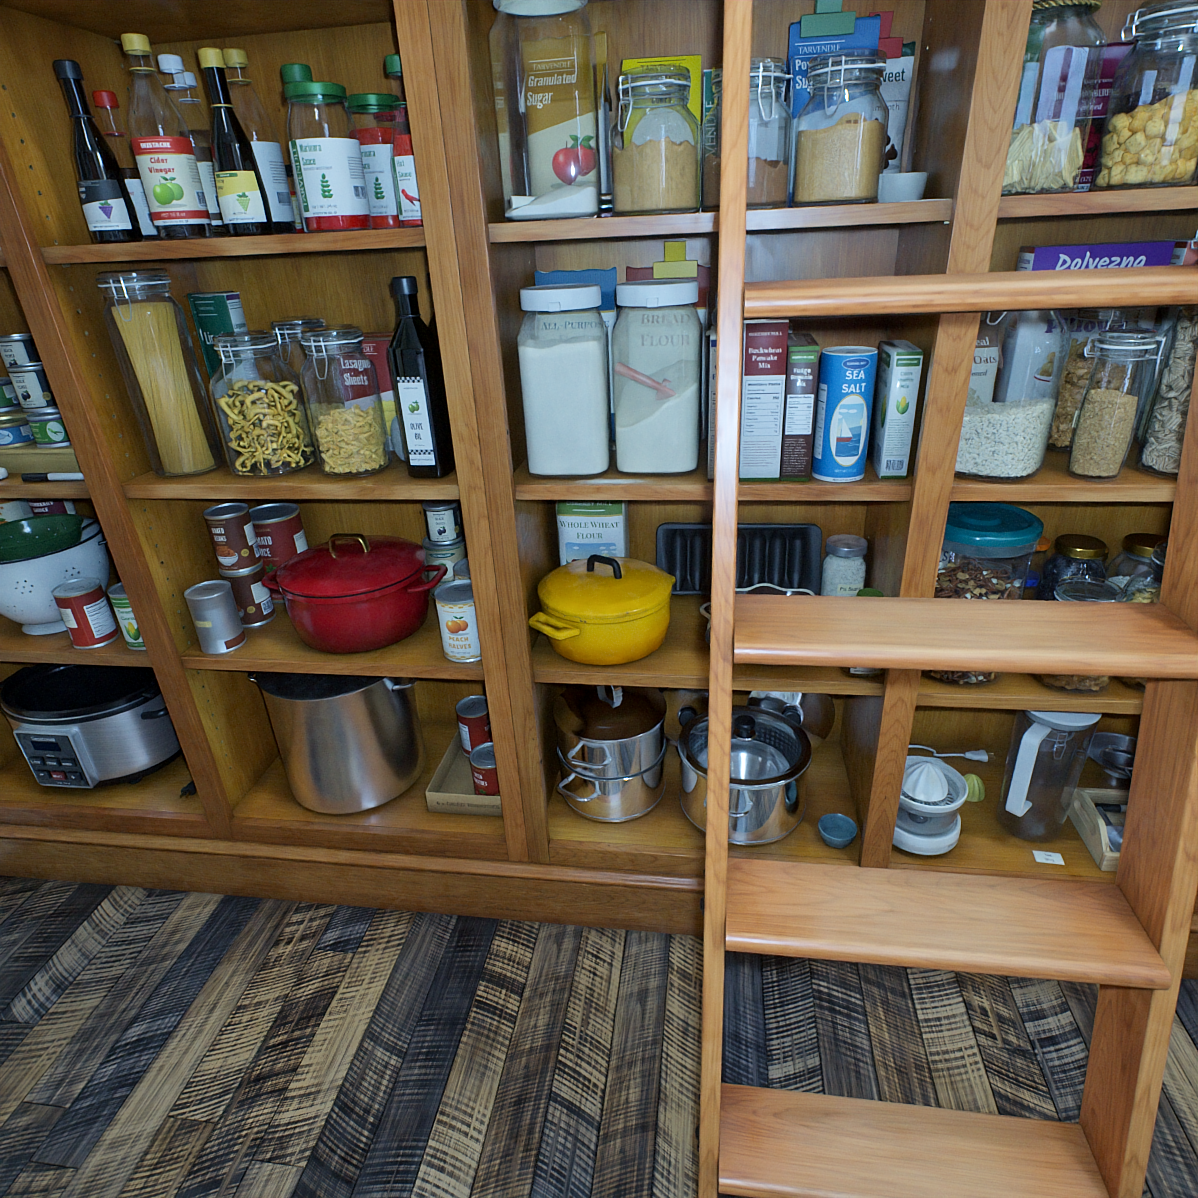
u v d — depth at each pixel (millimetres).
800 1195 734
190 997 1344
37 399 1344
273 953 1420
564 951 1395
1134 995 685
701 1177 769
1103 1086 735
